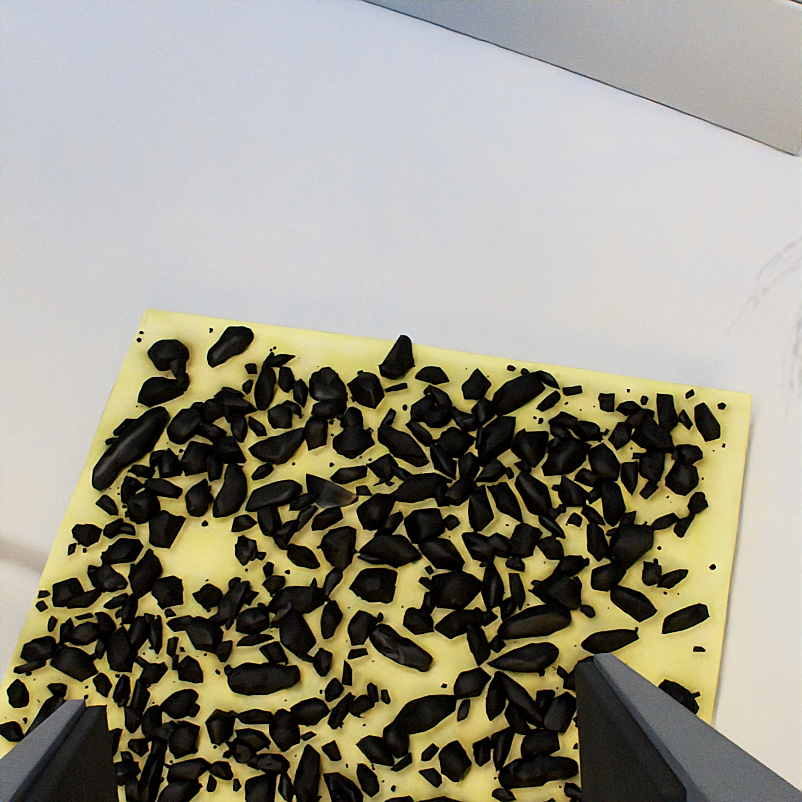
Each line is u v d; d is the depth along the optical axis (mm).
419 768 153
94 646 166
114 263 211
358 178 214
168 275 208
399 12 234
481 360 182
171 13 243
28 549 184
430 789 151
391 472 174
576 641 159
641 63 208
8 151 229
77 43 242
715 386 184
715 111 207
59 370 201
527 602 162
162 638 166
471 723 155
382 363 181
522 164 211
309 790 151
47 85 237
